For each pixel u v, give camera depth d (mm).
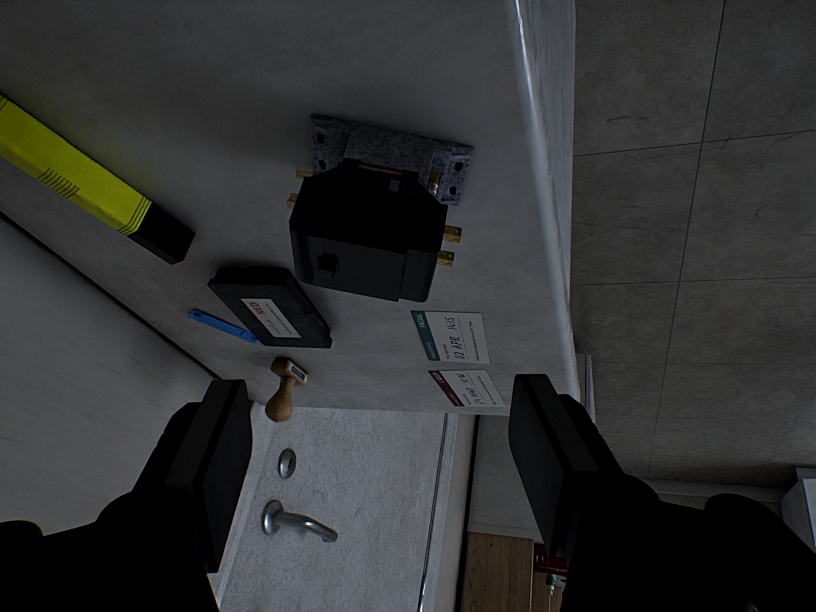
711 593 91
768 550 85
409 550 1446
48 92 349
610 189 1548
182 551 82
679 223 1619
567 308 496
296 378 654
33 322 516
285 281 469
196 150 373
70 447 549
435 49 282
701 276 1809
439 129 325
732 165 1413
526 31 272
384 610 1282
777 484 3394
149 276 533
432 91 304
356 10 271
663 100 1286
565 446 108
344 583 1094
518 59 280
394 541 1348
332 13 274
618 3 1117
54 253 537
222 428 110
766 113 1273
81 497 560
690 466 3363
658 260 1775
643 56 1204
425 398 688
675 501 3574
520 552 1891
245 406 130
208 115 344
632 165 1463
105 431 587
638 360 2349
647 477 3674
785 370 2231
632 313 2055
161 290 553
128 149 383
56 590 81
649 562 82
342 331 568
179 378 690
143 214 418
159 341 660
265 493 849
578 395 645
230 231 447
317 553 996
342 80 307
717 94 1252
